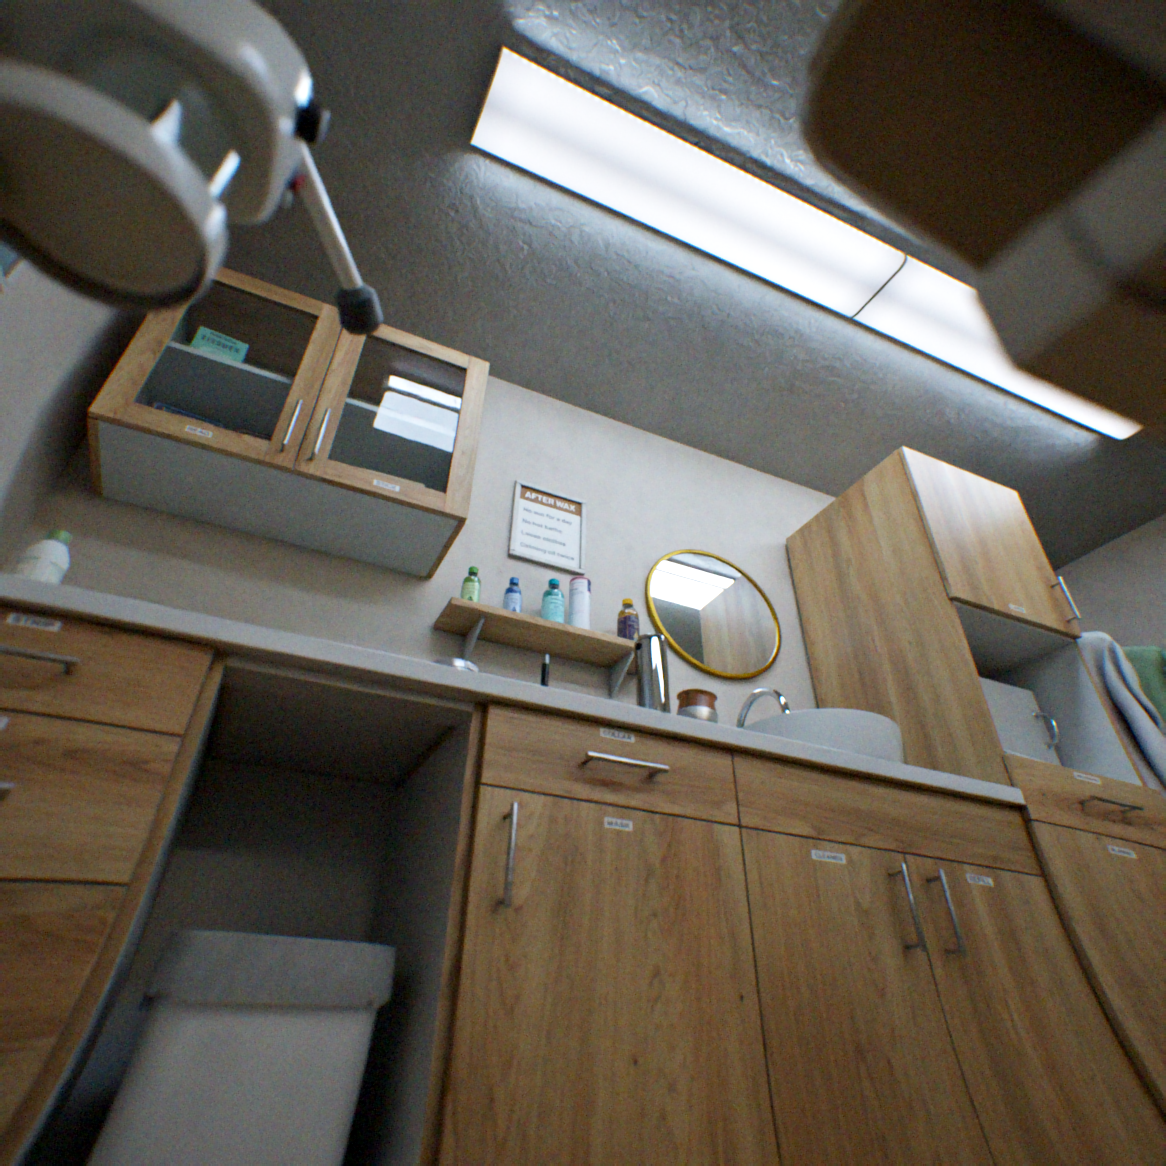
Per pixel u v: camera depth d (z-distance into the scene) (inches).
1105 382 10.94
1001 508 94.34
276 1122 36.89
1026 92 17.37
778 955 48.15
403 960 47.40
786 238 82.29
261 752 58.32
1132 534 127.02
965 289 87.66
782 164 77.78
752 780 55.02
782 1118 42.83
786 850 52.89
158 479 66.91
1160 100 16.97
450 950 40.91
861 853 55.57
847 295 88.07
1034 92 17.33
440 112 74.30
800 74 71.03
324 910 57.16
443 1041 38.43
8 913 33.84
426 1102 36.84
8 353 51.80
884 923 52.99
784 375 100.98
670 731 53.31
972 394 103.04
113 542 67.27
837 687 90.38
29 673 39.04
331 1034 39.25
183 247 20.06
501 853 44.22
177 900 53.63
